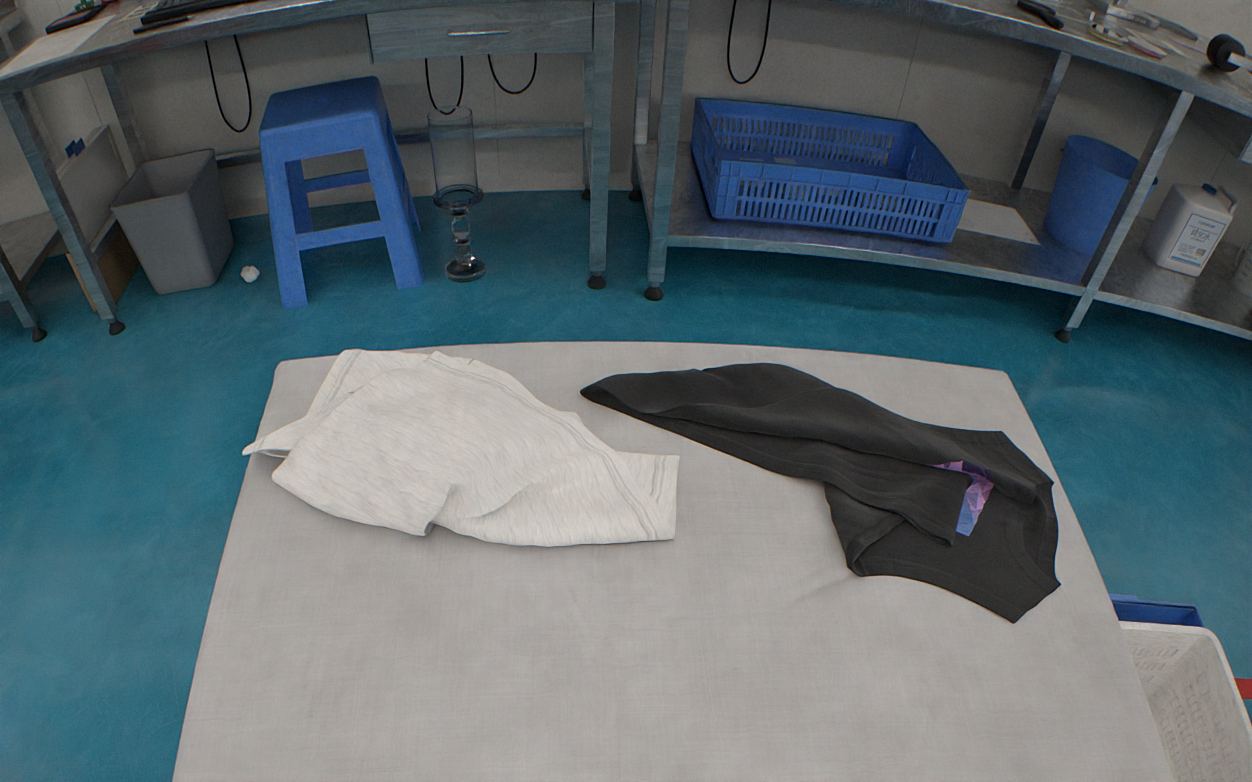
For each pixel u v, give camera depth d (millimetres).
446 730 573
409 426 636
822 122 1671
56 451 1576
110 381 1672
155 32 1061
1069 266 1626
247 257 1880
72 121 1620
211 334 1728
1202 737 990
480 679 590
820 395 699
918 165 1677
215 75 1591
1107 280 1615
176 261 1727
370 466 630
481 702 582
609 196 1976
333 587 626
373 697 584
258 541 647
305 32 1520
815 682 589
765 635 605
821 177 1490
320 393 721
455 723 575
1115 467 1553
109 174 1668
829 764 561
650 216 1619
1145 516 1493
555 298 1746
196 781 556
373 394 681
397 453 628
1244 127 1109
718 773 558
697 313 1724
